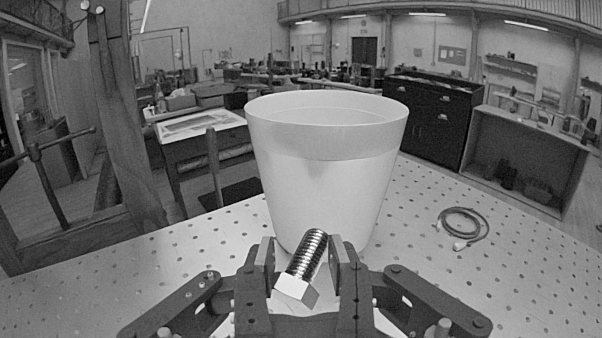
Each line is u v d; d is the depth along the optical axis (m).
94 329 0.254
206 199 2.131
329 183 0.341
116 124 0.525
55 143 0.434
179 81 3.043
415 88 2.678
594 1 3.011
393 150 0.357
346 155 0.317
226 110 2.051
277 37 13.983
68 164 2.362
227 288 0.100
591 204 1.684
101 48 0.403
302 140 0.311
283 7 13.363
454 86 2.529
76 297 0.298
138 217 0.643
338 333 0.061
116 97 0.502
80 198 2.063
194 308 0.082
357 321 0.068
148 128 2.701
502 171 2.321
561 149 1.771
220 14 11.321
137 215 0.639
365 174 0.344
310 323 0.075
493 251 0.428
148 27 9.288
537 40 4.616
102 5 0.377
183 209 1.616
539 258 0.375
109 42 0.436
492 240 0.459
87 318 0.267
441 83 2.678
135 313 0.309
